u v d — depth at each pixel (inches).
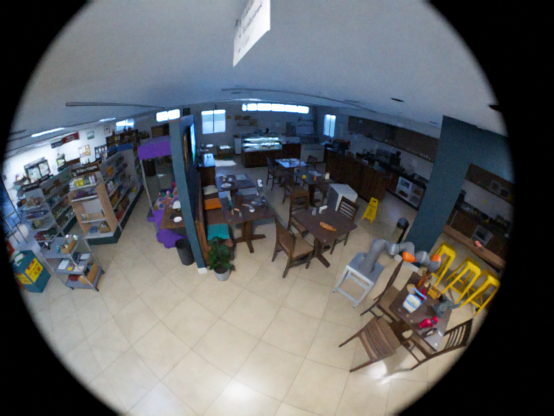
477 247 44.18
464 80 14.52
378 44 20.53
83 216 98.96
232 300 84.12
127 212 142.31
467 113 30.33
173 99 154.22
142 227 135.10
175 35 22.61
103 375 28.11
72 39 9.12
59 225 95.70
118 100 76.32
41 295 43.35
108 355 37.92
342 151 220.32
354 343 55.05
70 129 125.37
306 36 26.10
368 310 63.67
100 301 63.04
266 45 33.91
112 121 239.63
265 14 11.03
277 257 114.62
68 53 11.49
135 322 60.17
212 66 52.93
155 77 52.49
